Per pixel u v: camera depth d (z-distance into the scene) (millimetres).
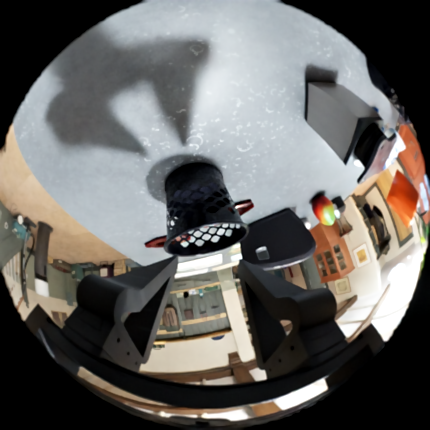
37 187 724
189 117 129
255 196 287
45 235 1094
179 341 2089
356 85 81
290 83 106
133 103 100
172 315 2399
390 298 831
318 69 82
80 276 2566
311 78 96
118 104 95
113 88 79
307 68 85
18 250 667
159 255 458
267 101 126
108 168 149
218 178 185
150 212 248
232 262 891
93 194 173
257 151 188
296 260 317
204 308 2670
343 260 2733
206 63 85
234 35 61
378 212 2883
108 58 52
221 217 143
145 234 313
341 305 2653
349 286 2632
